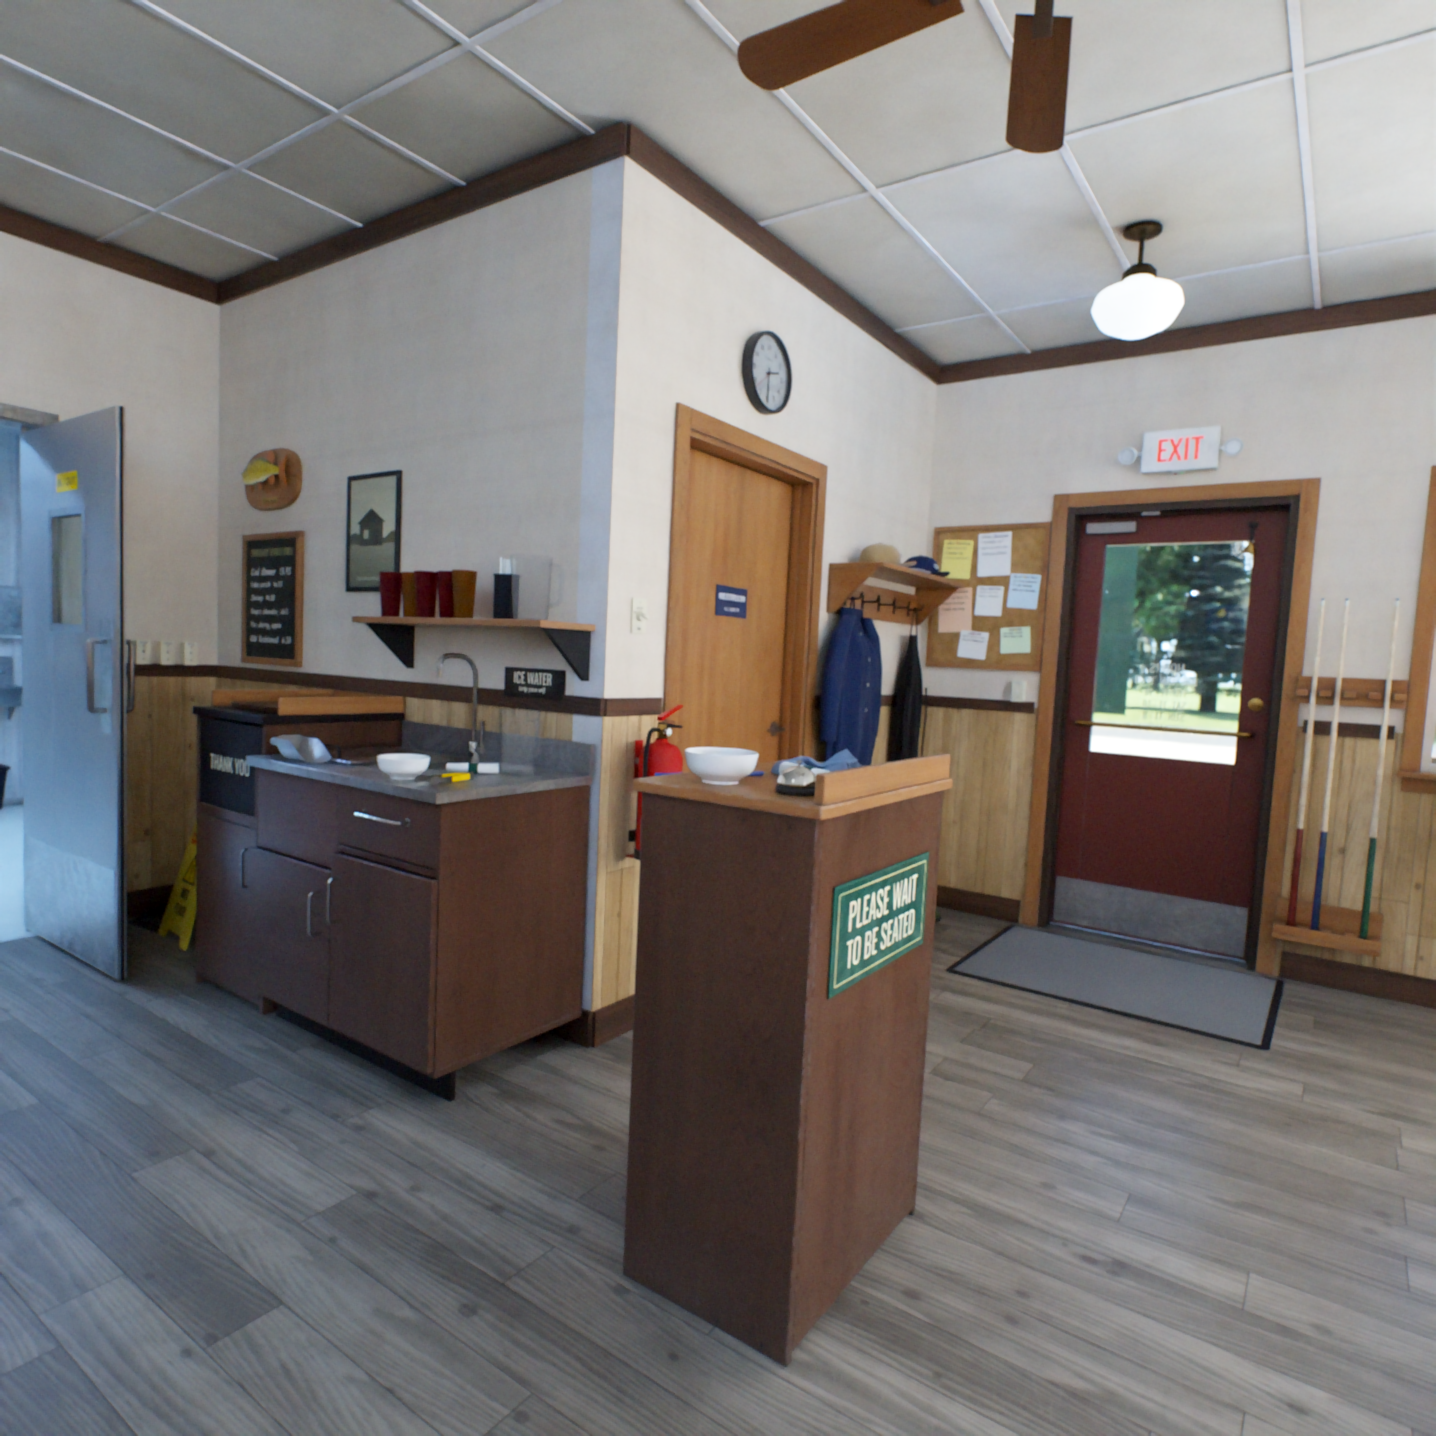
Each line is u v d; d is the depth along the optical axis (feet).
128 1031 9.529
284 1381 5.138
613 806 9.672
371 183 10.408
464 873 8.208
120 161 10.186
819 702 13.157
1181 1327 5.908
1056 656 14.760
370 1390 5.104
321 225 11.523
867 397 13.705
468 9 7.491
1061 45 5.942
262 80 8.579
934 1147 7.986
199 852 10.779
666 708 10.202
